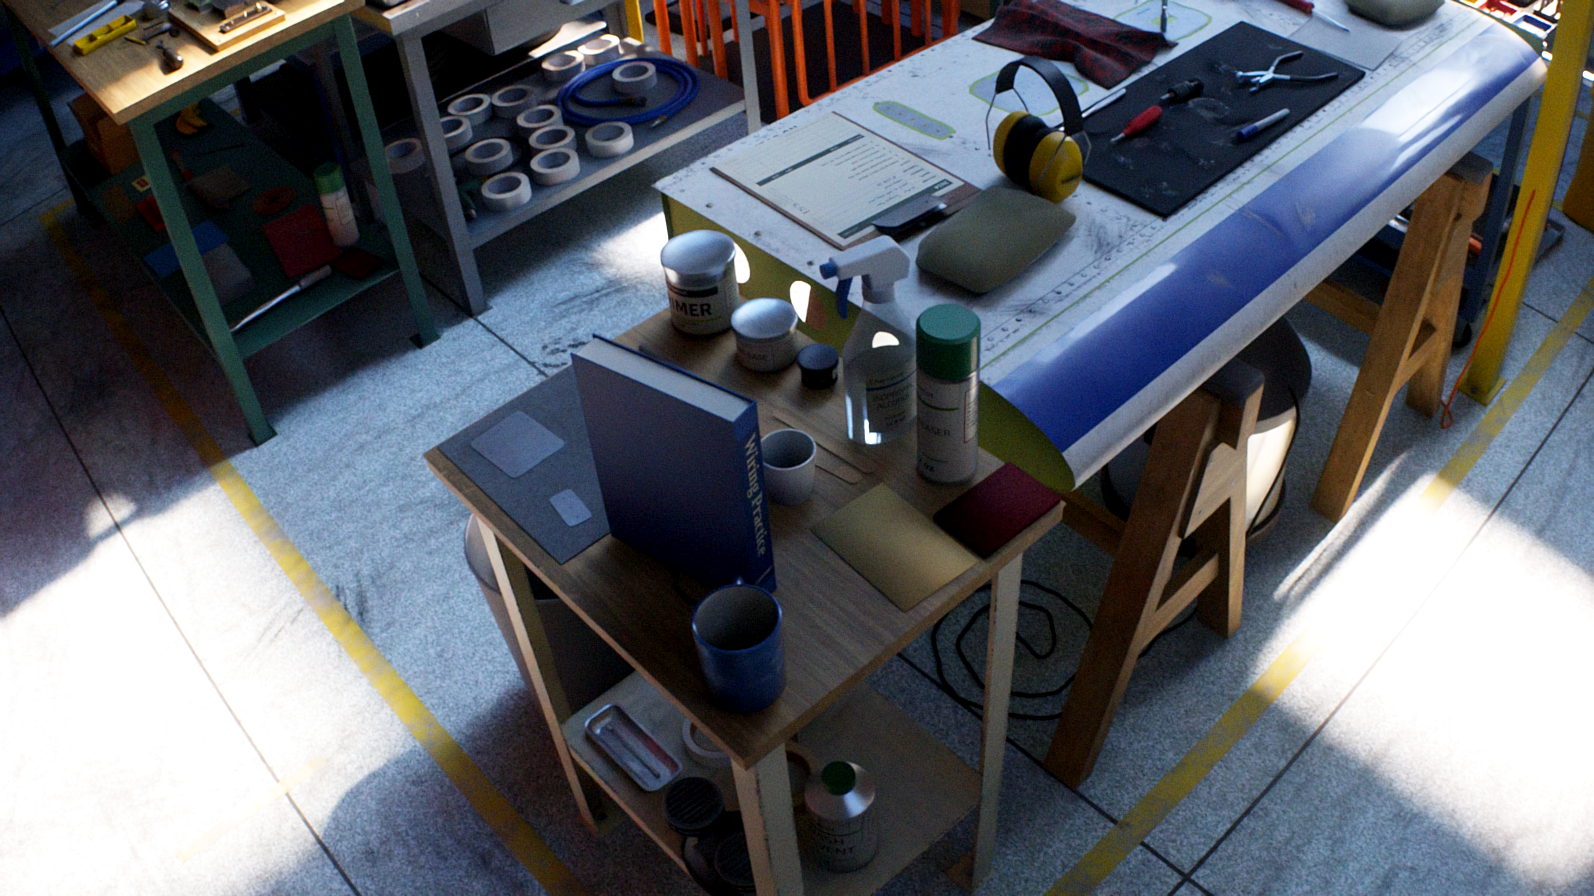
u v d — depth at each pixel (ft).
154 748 7.340
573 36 12.487
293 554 8.403
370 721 7.406
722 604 4.064
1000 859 6.494
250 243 9.849
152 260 9.848
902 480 4.726
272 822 6.938
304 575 8.262
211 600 8.169
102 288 11.003
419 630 7.871
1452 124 6.216
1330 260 5.542
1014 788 6.784
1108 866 6.394
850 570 4.450
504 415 5.141
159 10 8.116
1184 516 5.795
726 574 4.329
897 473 4.753
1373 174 5.840
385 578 8.194
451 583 8.122
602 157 10.295
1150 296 5.189
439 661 7.690
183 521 8.721
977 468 4.738
